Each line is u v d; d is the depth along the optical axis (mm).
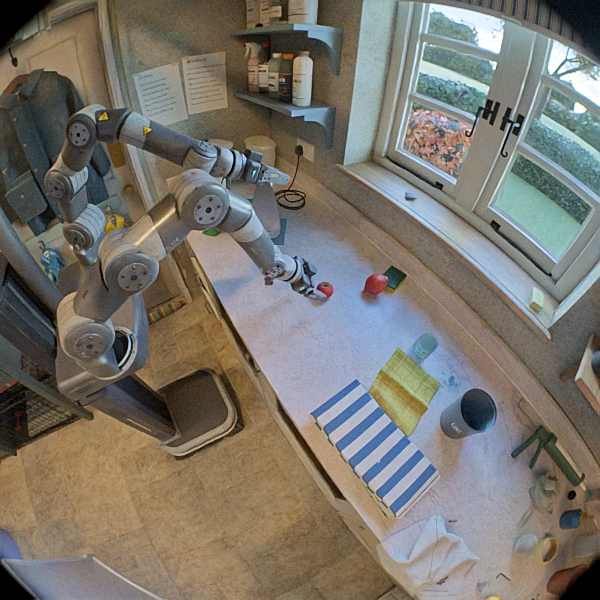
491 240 797
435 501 532
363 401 659
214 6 718
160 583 883
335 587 950
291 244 1067
